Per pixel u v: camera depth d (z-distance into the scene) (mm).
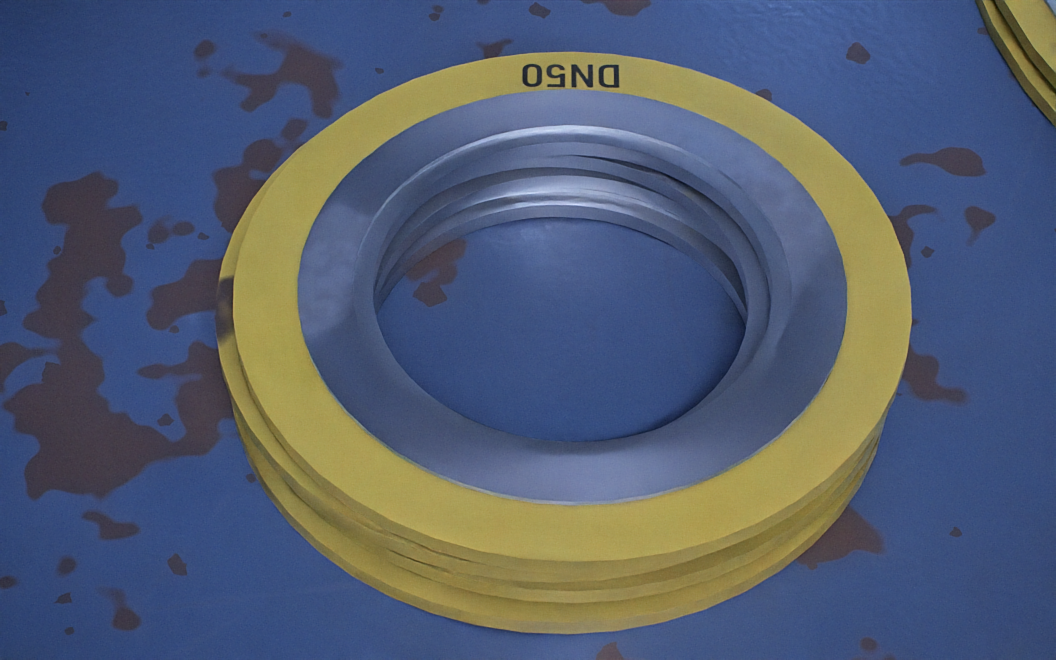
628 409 394
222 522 378
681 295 409
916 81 443
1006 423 393
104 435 389
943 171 428
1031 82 438
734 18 453
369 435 367
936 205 423
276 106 436
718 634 366
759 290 393
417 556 361
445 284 410
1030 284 412
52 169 426
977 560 376
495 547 355
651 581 362
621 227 419
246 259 390
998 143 433
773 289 387
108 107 436
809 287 387
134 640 364
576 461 364
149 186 423
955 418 393
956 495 384
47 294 407
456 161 404
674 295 409
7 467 384
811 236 394
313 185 400
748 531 359
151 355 399
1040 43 437
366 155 405
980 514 381
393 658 363
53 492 381
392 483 362
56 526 377
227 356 383
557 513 359
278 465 370
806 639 366
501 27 450
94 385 395
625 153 408
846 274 390
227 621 367
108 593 370
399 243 405
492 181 414
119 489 382
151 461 386
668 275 412
